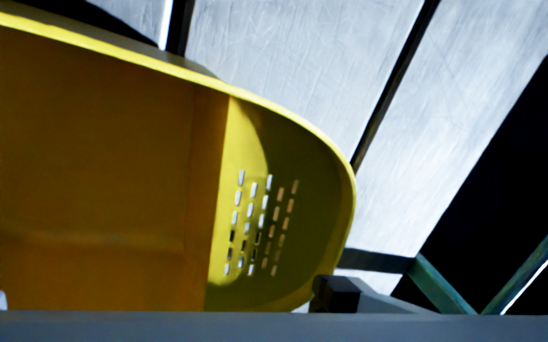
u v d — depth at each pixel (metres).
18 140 0.172
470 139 0.311
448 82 0.263
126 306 0.200
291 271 0.228
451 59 0.252
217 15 0.177
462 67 0.260
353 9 0.203
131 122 0.188
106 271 0.209
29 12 0.126
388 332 0.061
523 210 1.489
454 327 0.070
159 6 0.165
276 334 0.051
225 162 0.163
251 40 0.191
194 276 0.228
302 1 0.190
